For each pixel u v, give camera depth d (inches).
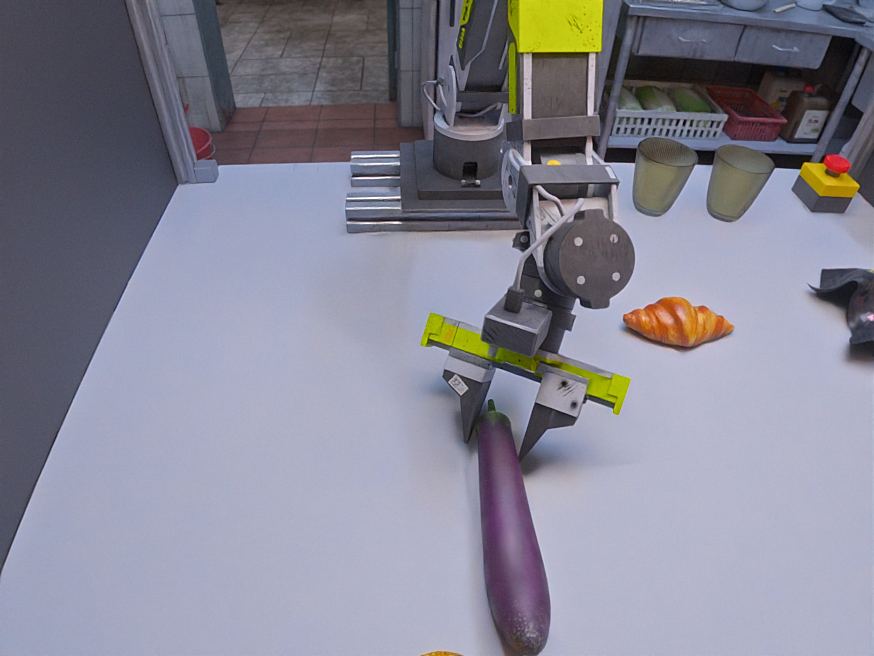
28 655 14.69
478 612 16.41
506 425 19.56
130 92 26.49
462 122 27.98
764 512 18.81
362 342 24.20
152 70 28.00
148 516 18.17
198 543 17.61
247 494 18.95
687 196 33.61
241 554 17.43
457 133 27.53
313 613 16.23
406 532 18.19
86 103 22.45
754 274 28.38
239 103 120.23
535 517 18.67
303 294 26.27
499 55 23.50
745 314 26.15
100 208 23.91
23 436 18.22
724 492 19.39
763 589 16.85
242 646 15.44
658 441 20.93
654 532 18.31
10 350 17.72
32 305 19.01
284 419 21.23
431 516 18.62
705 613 16.36
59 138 20.56
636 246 29.71
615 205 17.00
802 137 96.97
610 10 75.05
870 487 19.45
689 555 17.72
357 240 29.34
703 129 95.13
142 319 24.81
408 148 32.91
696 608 16.47
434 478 19.65
